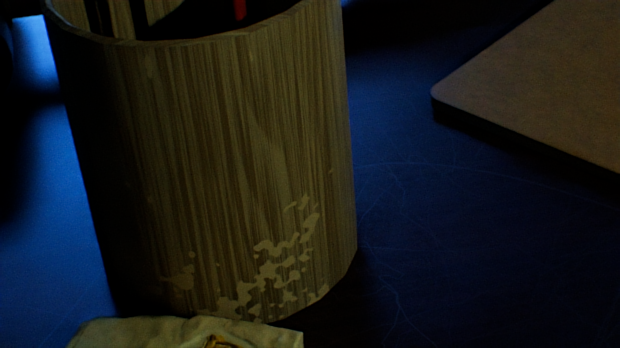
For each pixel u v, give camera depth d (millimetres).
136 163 324
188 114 311
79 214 411
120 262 357
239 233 336
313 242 351
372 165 420
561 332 348
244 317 355
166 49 299
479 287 366
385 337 352
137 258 349
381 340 351
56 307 374
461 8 504
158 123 313
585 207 392
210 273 344
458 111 436
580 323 350
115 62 305
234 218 333
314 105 328
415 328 354
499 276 369
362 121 442
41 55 500
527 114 429
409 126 437
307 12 311
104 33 368
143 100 309
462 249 380
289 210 339
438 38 486
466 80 450
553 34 472
